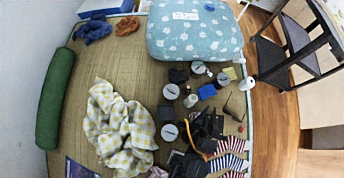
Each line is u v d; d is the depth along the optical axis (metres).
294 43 0.723
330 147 0.669
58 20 0.630
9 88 0.257
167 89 0.591
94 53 0.706
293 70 1.356
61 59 0.532
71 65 0.614
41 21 0.450
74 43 0.720
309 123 0.984
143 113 0.571
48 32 0.556
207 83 0.708
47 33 0.548
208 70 0.684
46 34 0.540
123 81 0.669
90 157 0.519
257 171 1.002
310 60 0.705
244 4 1.780
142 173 0.531
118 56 0.712
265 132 1.145
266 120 1.188
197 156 0.296
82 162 0.500
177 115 0.640
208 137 0.341
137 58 0.718
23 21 0.285
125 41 0.749
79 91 0.623
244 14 1.699
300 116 1.169
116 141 0.487
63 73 0.547
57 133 0.490
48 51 0.601
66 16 0.713
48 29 0.547
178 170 0.322
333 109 0.627
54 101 0.483
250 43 1.497
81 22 0.785
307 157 0.857
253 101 1.243
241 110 0.676
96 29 0.737
